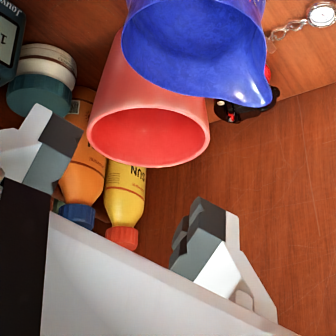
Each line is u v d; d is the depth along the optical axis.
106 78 0.484
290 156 0.619
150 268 0.121
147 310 0.111
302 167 0.607
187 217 0.177
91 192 0.561
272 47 0.554
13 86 0.511
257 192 0.617
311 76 0.616
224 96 0.402
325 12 0.522
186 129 0.545
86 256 0.111
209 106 0.647
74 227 0.115
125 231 0.596
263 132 0.646
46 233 0.104
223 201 0.630
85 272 0.108
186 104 0.474
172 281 0.122
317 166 0.601
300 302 0.548
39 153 0.143
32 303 0.086
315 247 0.565
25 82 0.507
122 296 0.109
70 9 0.496
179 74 0.399
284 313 0.550
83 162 0.556
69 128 0.153
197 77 0.402
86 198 0.556
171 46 0.408
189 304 0.120
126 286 0.112
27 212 0.106
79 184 0.549
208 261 0.163
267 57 0.580
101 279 0.109
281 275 0.567
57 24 0.510
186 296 0.121
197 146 0.529
